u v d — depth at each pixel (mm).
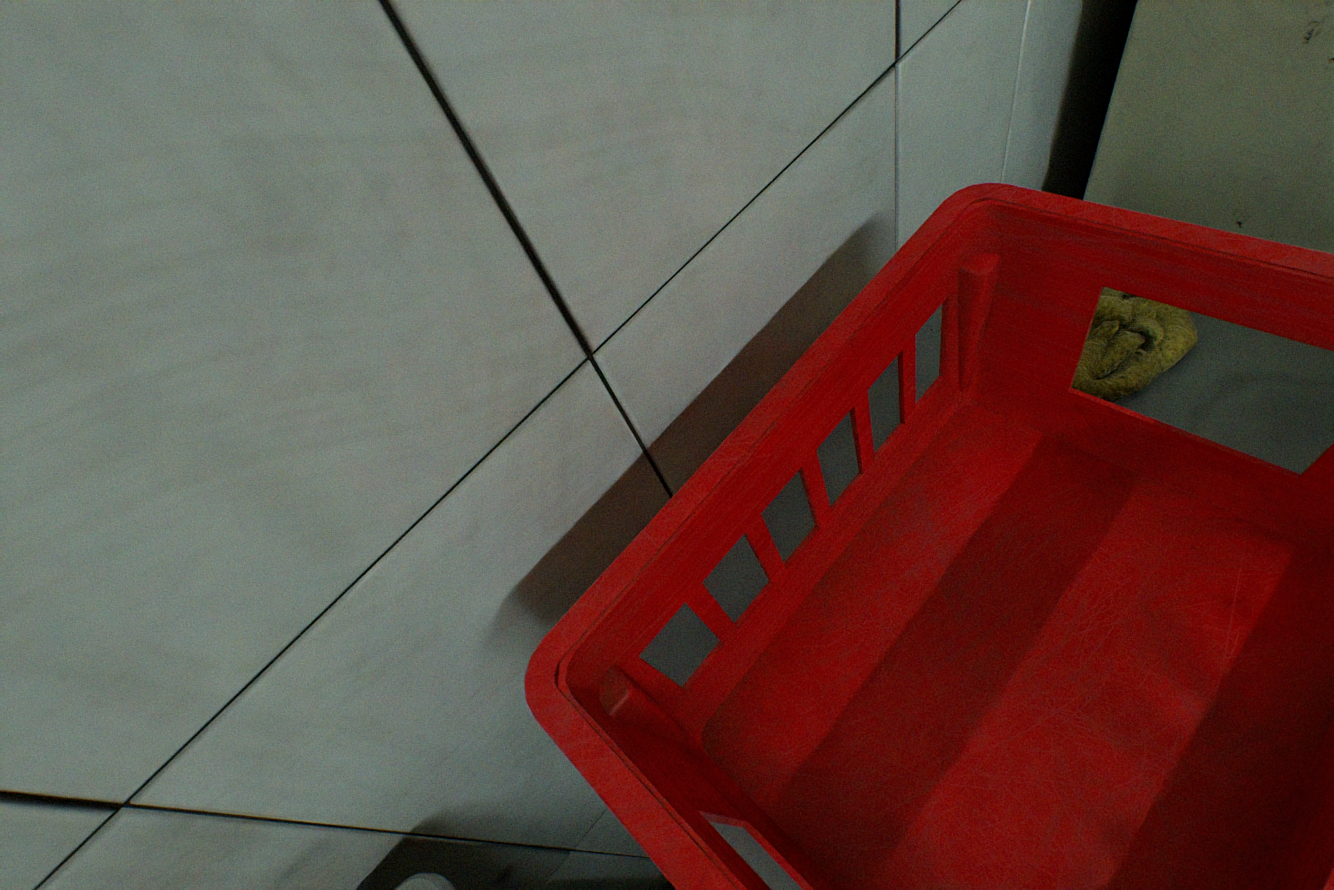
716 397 380
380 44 177
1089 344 410
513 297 247
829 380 295
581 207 249
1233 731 292
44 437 165
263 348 192
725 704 363
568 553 348
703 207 297
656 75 246
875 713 338
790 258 367
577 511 336
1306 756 280
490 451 278
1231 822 275
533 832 478
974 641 344
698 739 355
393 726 312
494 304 242
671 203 282
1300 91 426
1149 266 285
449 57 191
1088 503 367
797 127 318
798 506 423
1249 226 505
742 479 279
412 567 274
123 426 176
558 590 357
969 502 387
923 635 353
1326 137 434
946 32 373
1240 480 329
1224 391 383
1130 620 328
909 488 403
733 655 357
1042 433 398
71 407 166
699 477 275
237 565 218
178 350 177
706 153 283
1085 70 551
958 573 366
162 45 147
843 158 359
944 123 420
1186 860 273
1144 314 411
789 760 338
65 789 212
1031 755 308
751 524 304
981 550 369
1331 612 306
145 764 228
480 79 200
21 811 205
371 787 322
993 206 317
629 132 249
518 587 331
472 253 226
